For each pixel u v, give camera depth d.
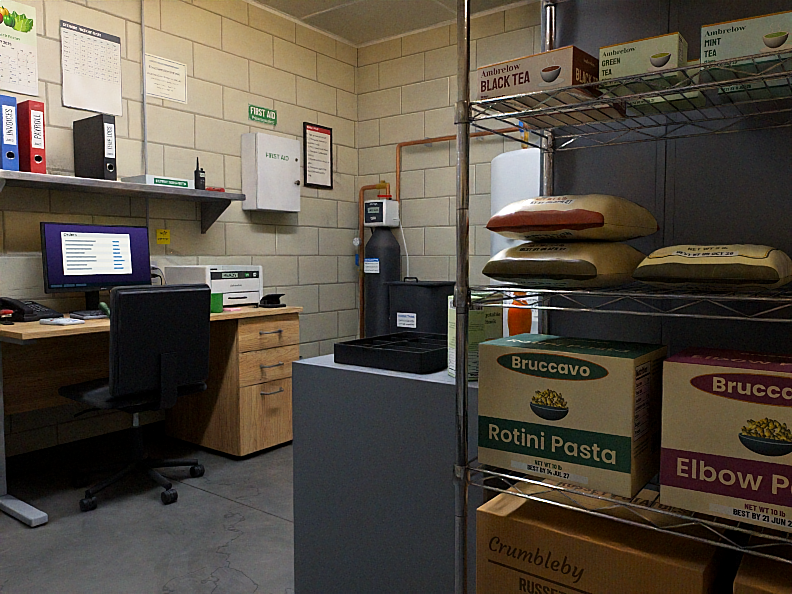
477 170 4.127
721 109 1.317
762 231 1.283
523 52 3.896
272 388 3.198
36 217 2.890
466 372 1.203
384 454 1.591
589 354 1.082
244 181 3.816
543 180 1.526
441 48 4.250
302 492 1.776
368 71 4.631
